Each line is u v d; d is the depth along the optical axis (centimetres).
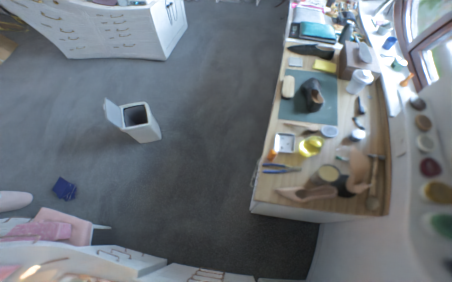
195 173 199.6
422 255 53.5
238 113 230.0
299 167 107.4
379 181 104.9
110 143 214.3
